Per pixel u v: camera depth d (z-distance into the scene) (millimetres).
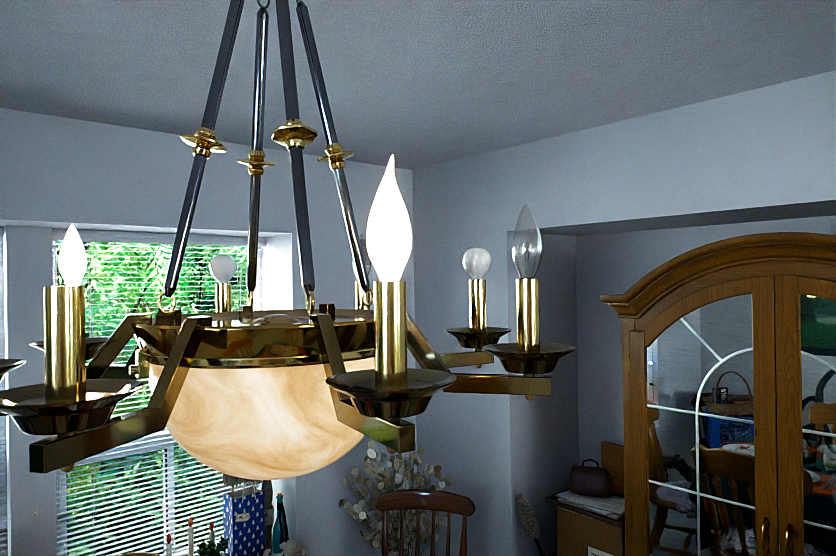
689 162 1971
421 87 1750
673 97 1886
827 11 1286
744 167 1841
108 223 2093
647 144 2083
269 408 565
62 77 1620
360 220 2835
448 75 1651
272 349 553
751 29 1374
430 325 2967
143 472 2408
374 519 2609
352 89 1759
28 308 2101
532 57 1527
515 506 2600
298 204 609
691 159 1966
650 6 1249
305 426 583
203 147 650
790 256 1783
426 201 2980
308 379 573
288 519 2637
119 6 1212
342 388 403
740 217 2129
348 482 2772
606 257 2808
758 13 1290
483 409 2697
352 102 1886
